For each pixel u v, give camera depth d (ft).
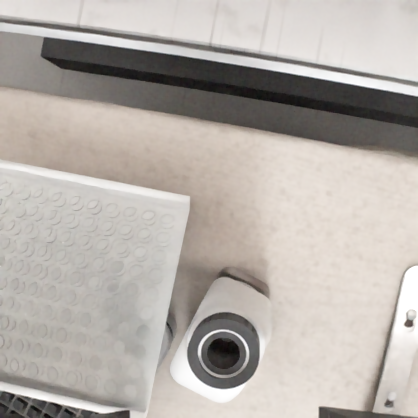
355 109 2.925
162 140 1.109
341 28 0.964
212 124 1.104
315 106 3.071
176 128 1.106
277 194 1.093
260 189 1.096
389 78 0.979
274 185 1.093
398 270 1.078
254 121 3.212
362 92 2.831
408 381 1.083
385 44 0.958
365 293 1.085
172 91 3.245
